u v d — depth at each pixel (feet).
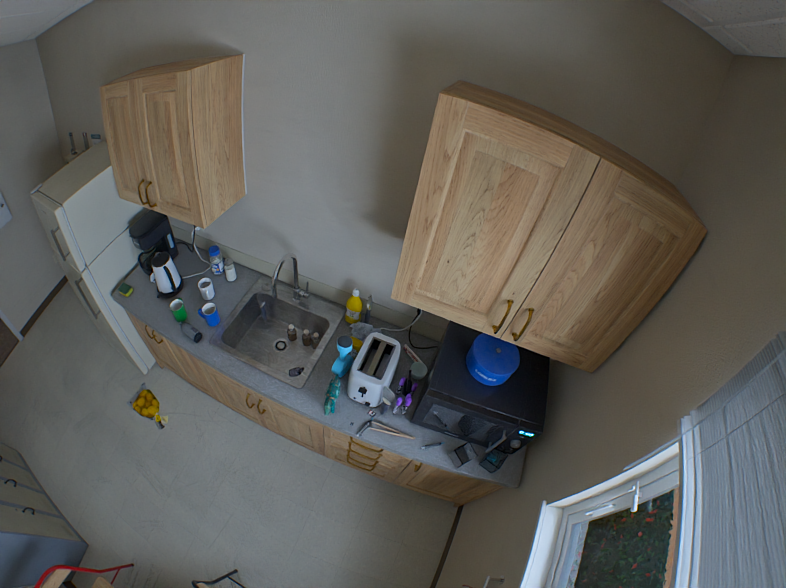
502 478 4.210
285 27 2.768
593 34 1.920
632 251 2.414
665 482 1.824
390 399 4.224
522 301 3.245
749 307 1.287
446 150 2.473
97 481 4.608
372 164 3.868
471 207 2.758
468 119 2.232
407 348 5.323
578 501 2.948
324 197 4.429
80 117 4.476
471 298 3.453
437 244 3.159
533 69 2.479
